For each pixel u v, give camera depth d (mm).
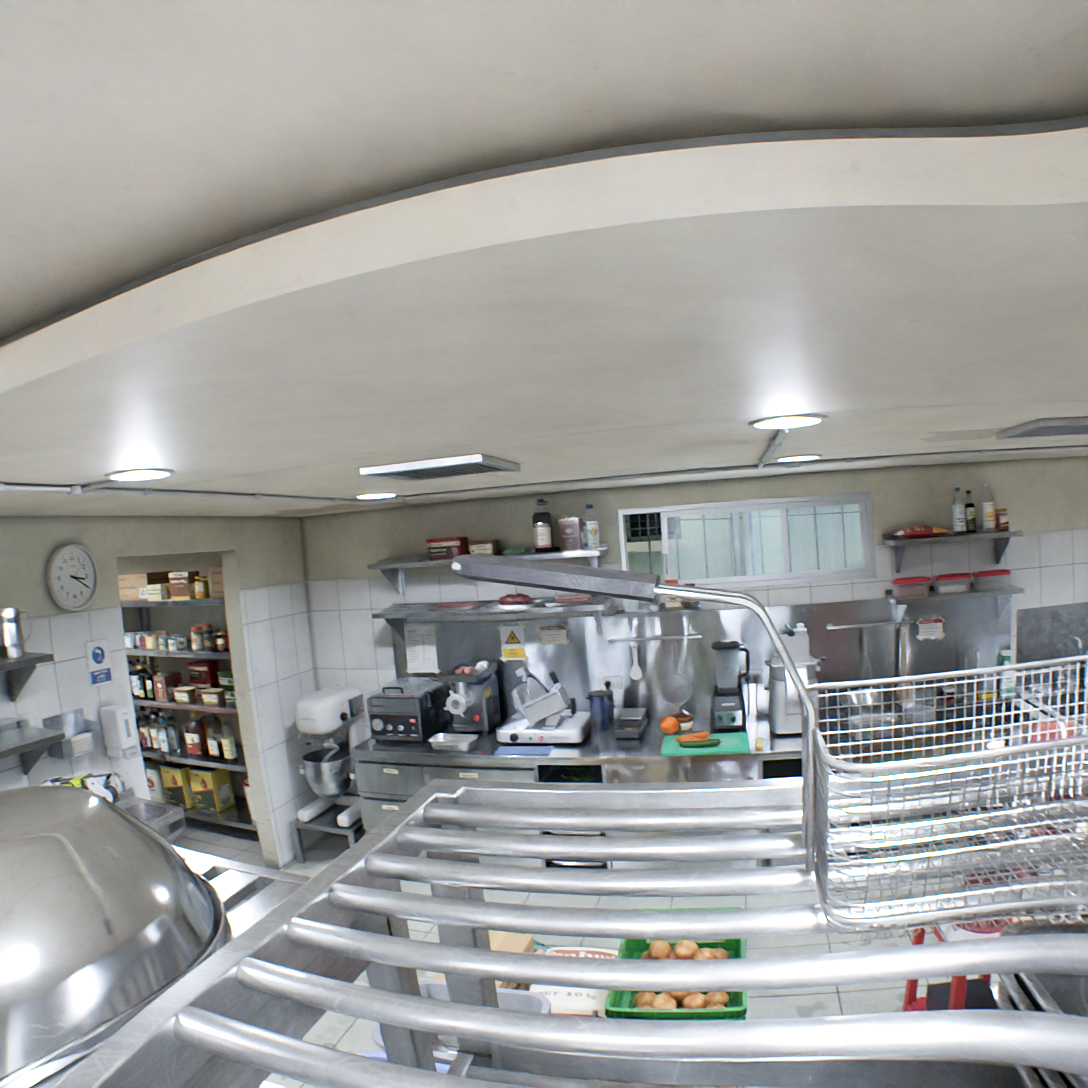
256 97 488
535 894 3628
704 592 374
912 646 3703
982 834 382
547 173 546
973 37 434
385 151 624
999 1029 220
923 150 465
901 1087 515
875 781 528
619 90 545
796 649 3482
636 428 1727
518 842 497
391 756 3774
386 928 596
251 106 500
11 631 2165
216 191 639
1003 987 444
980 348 940
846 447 2477
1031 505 3500
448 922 394
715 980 301
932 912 280
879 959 283
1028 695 3413
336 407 1176
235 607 3960
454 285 649
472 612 4056
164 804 2815
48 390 776
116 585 2985
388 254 583
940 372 1131
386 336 795
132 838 506
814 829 356
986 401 1449
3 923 372
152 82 435
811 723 356
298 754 4361
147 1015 260
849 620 3799
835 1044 235
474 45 465
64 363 699
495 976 330
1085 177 430
